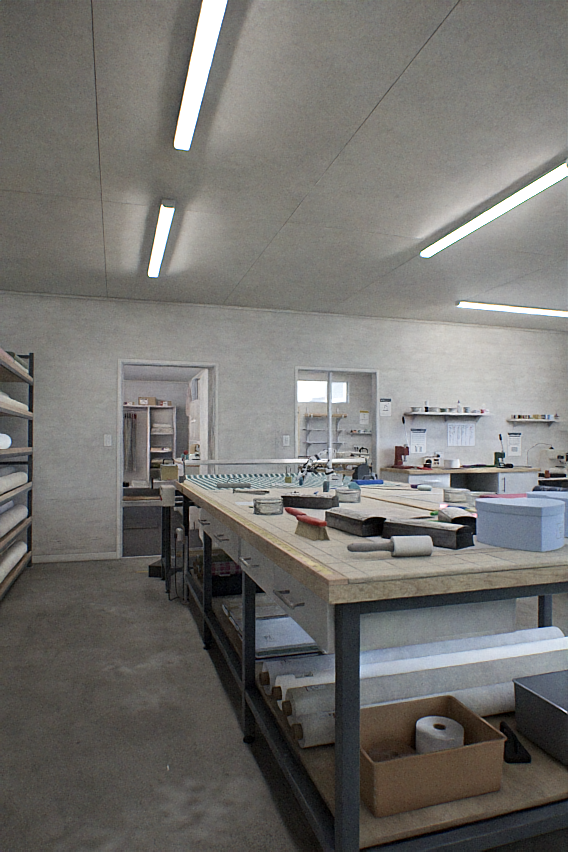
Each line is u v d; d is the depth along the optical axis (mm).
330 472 3873
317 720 1718
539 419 7040
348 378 12137
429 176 3094
